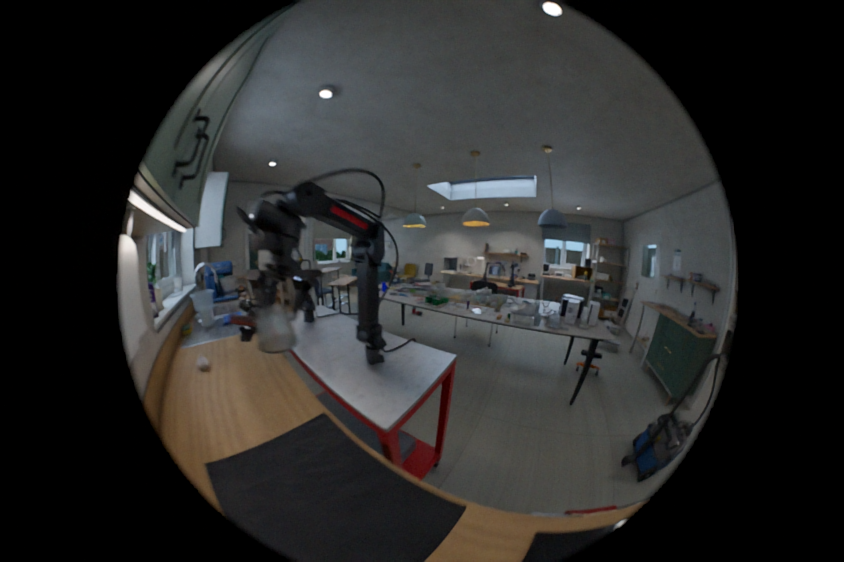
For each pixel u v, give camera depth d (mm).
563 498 328
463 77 659
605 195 1835
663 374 653
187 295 531
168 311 226
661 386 678
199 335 423
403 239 6152
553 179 1957
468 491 578
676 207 726
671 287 1028
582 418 924
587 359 1059
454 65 561
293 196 270
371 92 792
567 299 1398
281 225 258
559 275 3712
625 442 453
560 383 1458
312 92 639
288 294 3883
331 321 886
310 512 83
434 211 5045
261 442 180
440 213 5291
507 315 1424
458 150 1686
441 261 5494
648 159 589
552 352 2099
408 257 6134
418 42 385
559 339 2450
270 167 1519
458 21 218
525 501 418
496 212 4424
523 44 280
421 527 102
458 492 578
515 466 702
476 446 925
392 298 1977
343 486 162
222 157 825
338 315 981
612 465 349
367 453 249
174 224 129
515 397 1390
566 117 763
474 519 112
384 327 2979
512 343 2465
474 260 4945
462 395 1486
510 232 4315
